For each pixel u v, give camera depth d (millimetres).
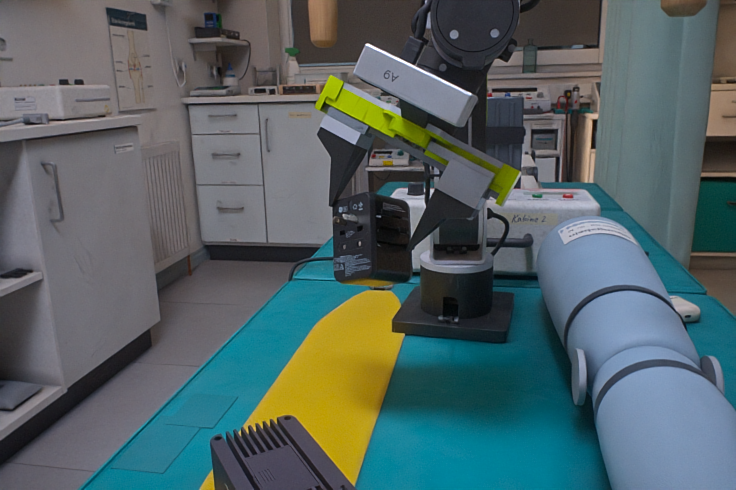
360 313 841
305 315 843
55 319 1737
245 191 3291
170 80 3091
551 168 2981
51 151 1705
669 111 1587
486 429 556
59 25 2286
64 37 2314
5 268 1707
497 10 430
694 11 408
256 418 582
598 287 599
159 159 2814
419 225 523
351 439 543
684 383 426
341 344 743
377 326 794
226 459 444
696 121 1520
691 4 403
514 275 990
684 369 449
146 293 2202
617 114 1771
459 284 757
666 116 1591
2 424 1576
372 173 3434
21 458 1645
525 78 3379
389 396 619
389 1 3620
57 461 1627
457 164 503
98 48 2517
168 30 3000
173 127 3131
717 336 739
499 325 746
